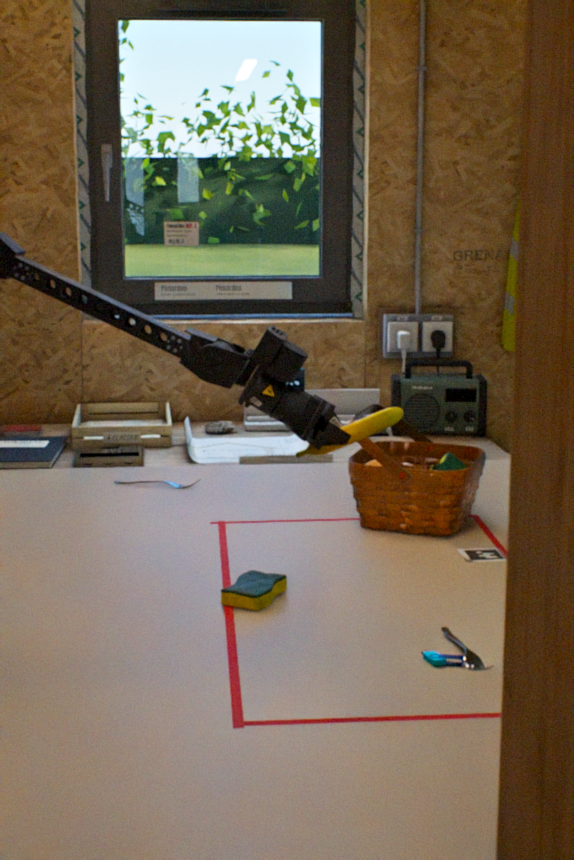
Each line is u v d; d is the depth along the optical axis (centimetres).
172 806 136.9
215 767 145.8
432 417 353.5
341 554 225.9
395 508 237.1
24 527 242.8
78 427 338.1
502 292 376.5
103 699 164.4
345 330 375.1
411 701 163.8
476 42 361.6
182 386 374.7
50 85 355.0
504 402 383.2
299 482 277.4
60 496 265.6
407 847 128.6
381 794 139.5
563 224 27.6
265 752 149.5
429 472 231.8
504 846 33.7
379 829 132.1
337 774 144.1
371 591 206.2
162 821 133.8
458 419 353.7
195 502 260.9
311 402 193.4
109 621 192.6
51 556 224.7
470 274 374.7
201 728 155.9
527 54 30.2
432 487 232.8
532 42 29.8
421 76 360.7
